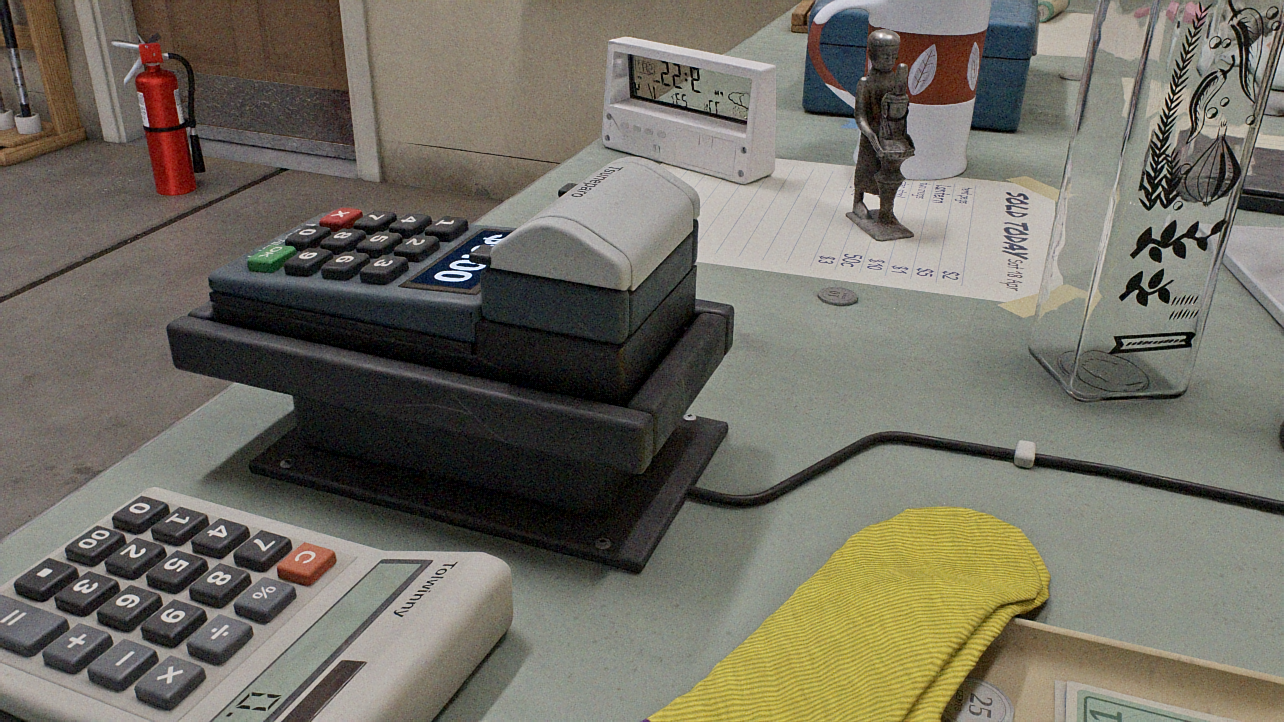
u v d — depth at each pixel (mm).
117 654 335
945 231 713
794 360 554
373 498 438
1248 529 433
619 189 404
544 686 354
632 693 352
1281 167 788
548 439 392
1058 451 482
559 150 2870
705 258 668
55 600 362
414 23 2866
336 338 426
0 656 343
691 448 469
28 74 3439
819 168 824
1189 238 480
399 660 322
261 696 318
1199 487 451
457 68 2876
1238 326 594
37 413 1978
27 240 2700
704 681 349
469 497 436
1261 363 557
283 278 429
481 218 734
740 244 689
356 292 415
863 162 708
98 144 3393
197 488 449
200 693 326
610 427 379
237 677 333
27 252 2633
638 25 2647
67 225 2791
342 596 362
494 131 2917
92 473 1812
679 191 424
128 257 2613
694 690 346
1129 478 461
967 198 769
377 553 386
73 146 3372
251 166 3222
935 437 482
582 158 841
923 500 448
